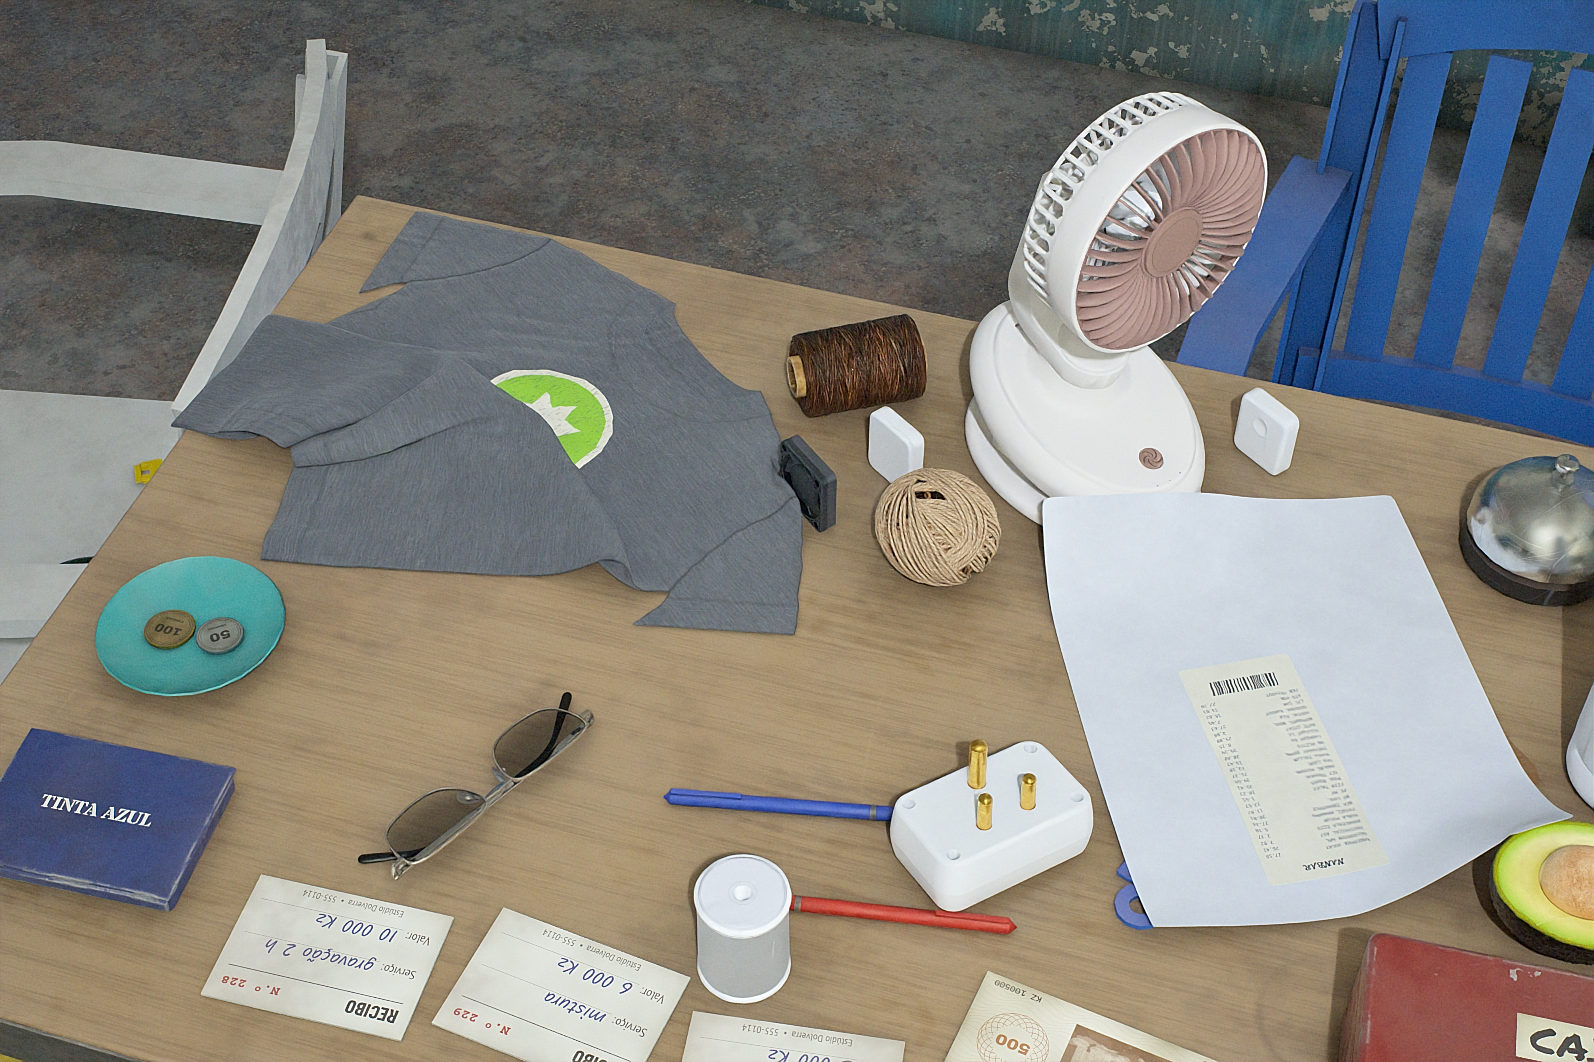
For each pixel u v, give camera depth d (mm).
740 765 1146
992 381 1256
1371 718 1170
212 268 2820
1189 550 1239
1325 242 1952
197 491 1279
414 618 1213
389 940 1069
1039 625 1214
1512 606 1227
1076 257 1104
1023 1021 1042
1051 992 1054
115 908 1082
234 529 1258
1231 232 1157
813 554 1249
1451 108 3026
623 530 1257
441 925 1075
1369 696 1180
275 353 1346
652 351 1364
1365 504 1279
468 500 1272
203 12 3217
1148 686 1184
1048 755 1107
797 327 1382
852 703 1175
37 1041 1046
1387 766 1148
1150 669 1192
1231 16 3028
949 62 3148
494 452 1284
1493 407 1997
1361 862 1104
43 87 3086
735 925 1009
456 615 1215
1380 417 1331
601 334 1373
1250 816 1125
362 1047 1031
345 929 1073
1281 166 2988
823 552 1250
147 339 2726
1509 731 1166
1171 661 1196
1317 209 1857
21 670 1185
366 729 1160
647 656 1196
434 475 1285
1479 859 1110
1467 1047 956
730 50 3163
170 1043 1031
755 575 1235
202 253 2840
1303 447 1313
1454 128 3046
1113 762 1149
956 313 2773
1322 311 1990
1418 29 1809
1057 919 1083
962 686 1184
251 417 1298
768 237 2873
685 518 1264
